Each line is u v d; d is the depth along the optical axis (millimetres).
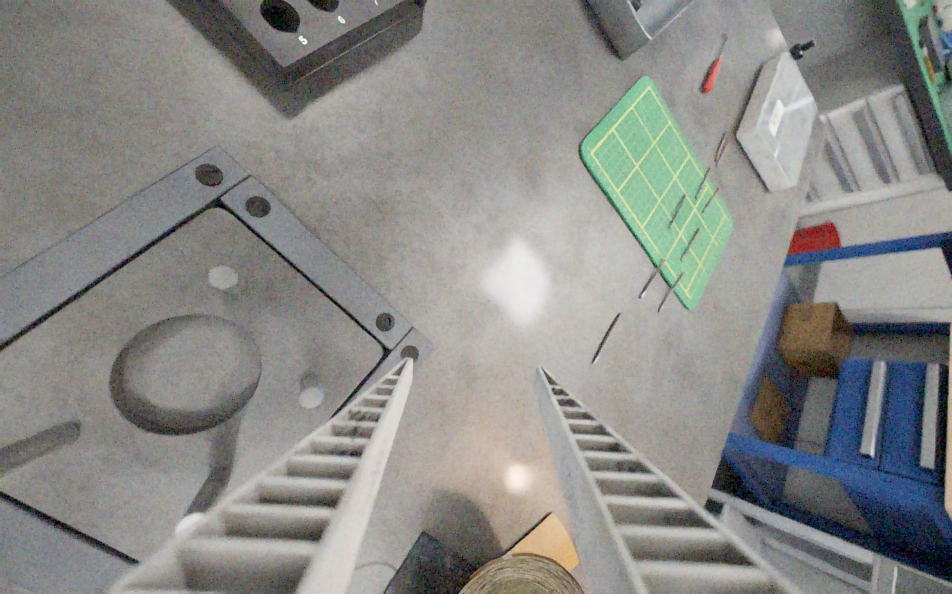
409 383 173
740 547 81
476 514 240
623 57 372
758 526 1674
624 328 333
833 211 2285
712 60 475
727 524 1386
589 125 340
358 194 225
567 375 293
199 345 178
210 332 180
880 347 1854
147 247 165
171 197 169
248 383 186
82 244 152
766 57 565
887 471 1060
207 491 143
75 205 161
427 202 247
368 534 206
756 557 78
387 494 214
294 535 84
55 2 165
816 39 1776
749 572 75
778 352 1789
